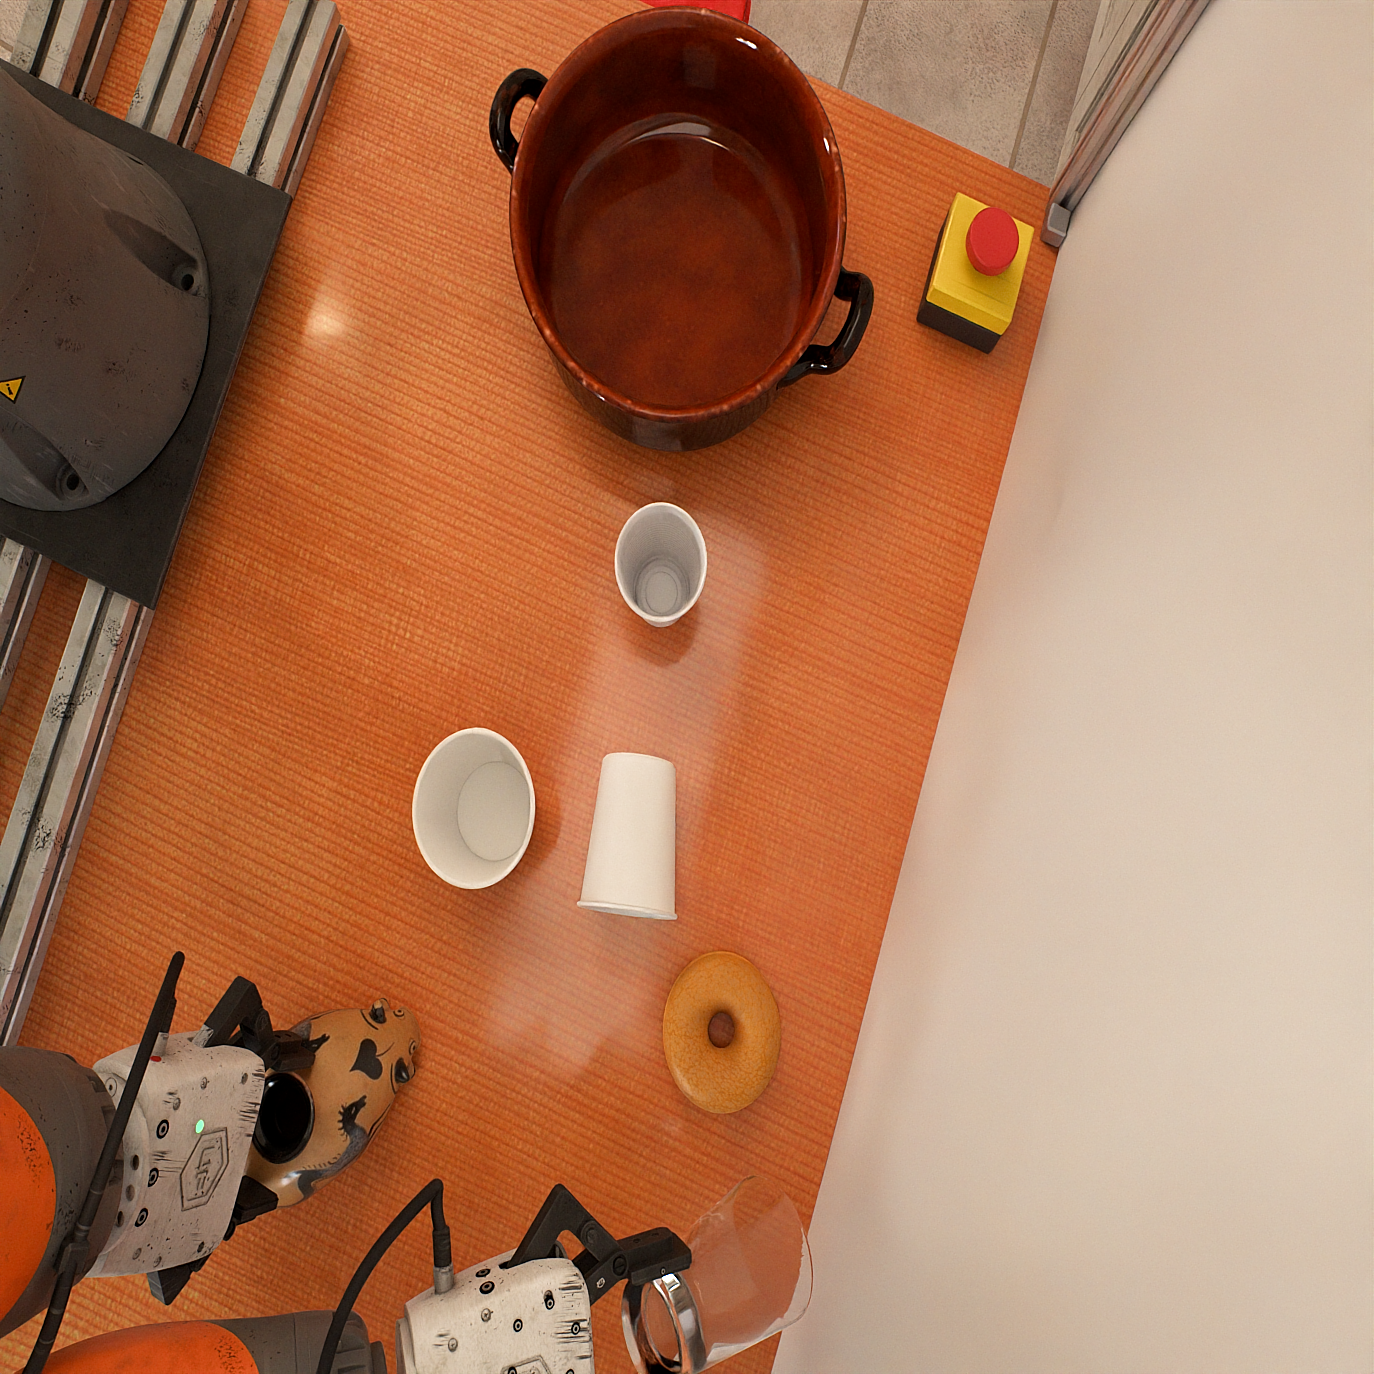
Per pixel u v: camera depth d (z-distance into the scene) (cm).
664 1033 73.7
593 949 77.4
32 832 74.7
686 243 81.7
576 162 81.3
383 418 81.2
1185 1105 31.9
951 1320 45.2
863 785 78.7
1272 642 34.2
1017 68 159.2
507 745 69.4
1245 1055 29.5
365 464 80.8
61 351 65.6
